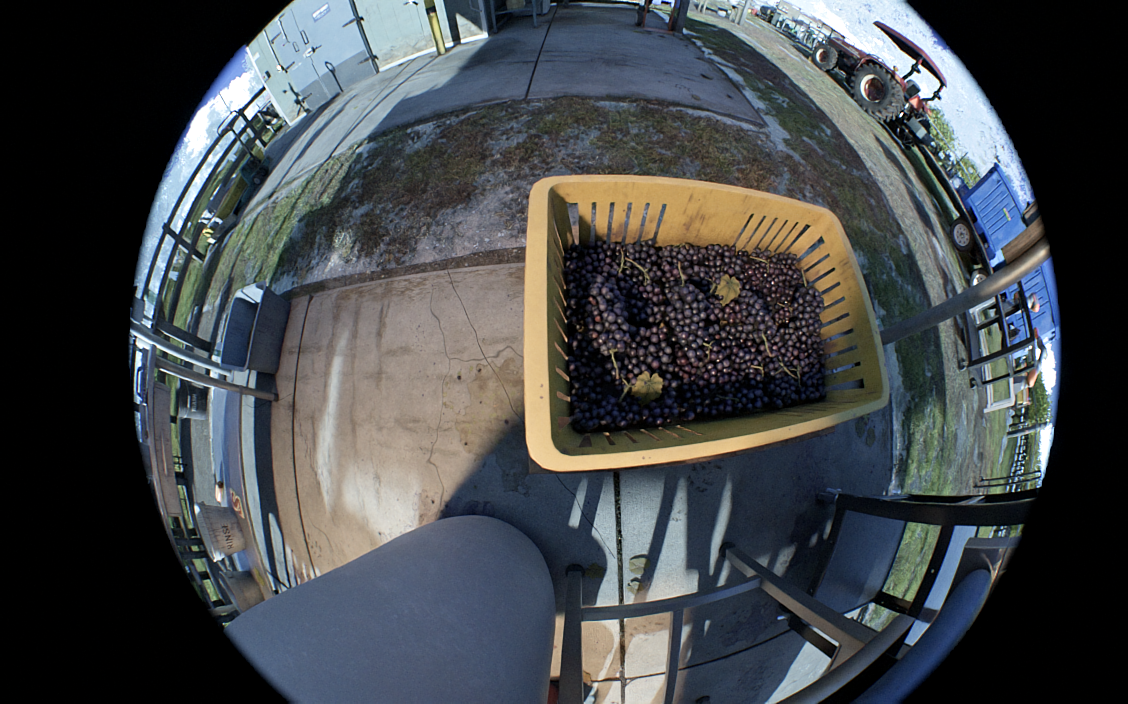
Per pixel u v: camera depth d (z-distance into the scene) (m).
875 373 0.344
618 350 0.402
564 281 0.494
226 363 0.632
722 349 0.462
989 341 1.236
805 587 0.728
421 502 0.787
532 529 0.794
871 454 0.883
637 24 1.963
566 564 0.768
